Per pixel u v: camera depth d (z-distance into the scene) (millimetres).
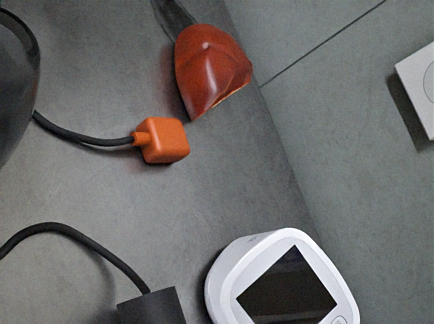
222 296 355
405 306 465
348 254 507
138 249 349
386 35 469
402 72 447
